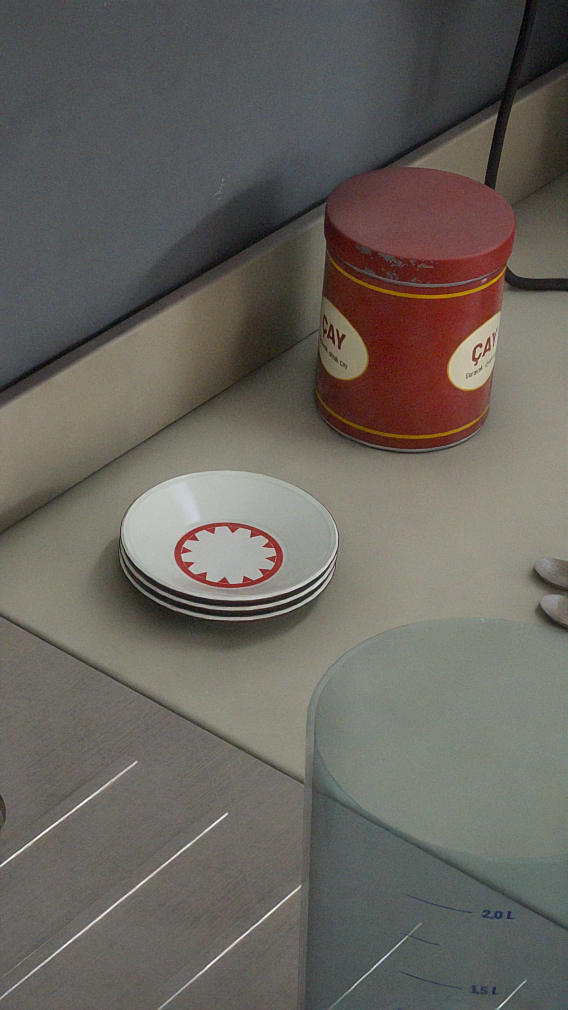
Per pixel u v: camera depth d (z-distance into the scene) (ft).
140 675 4.259
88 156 4.405
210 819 3.979
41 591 4.426
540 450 4.869
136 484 4.700
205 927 3.797
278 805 4.022
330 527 4.452
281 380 5.012
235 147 4.758
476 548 4.603
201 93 4.601
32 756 4.080
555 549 4.615
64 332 4.554
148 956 3.742
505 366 5.102
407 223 4.675
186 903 3.835
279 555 4.455
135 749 4.108
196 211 4.738
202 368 4.868
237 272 4.833
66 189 4.392
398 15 5.035
